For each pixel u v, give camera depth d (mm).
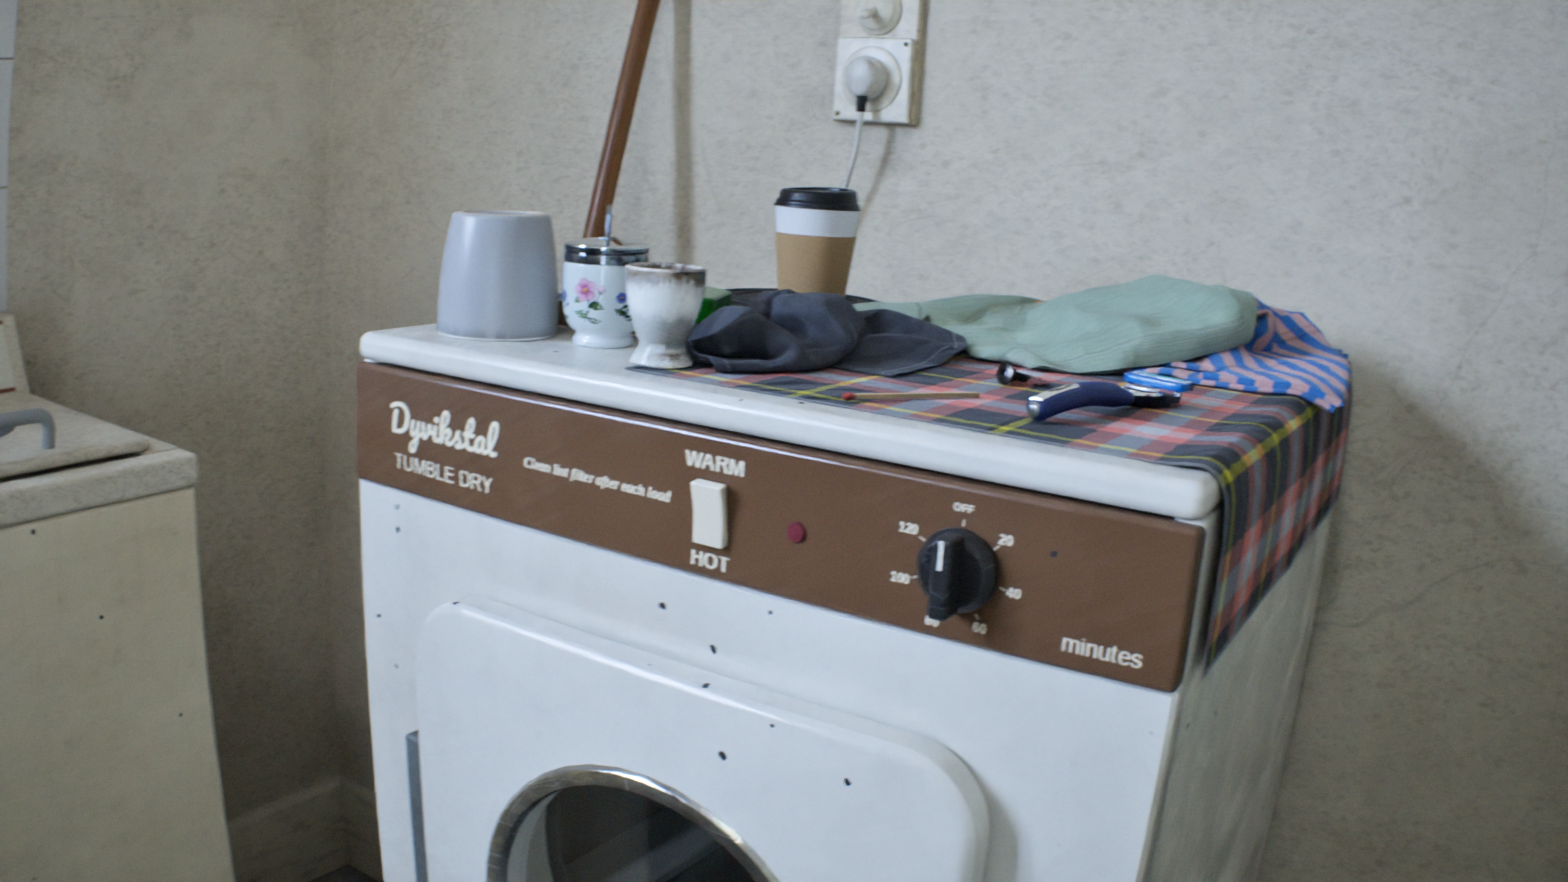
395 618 895
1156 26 1105
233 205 1581
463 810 844
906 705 684
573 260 841
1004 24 1181
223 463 1635
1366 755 1090
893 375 806
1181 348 892
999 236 1217
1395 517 1054
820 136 1301
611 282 837
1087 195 1165
